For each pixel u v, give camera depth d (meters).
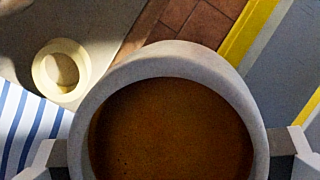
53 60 0.465
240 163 0.119
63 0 0.432
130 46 0.454
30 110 0.491
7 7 0.437
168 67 0.100
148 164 0.123
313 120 0.572
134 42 0.452
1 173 0.541
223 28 1.372
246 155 0.118
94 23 0.444
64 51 0.438
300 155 0.112
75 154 0.109
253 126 0.101
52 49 0.437
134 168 0.124
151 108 0.119
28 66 0.470
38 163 0.118
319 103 0.572
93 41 0.453
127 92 0.118
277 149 0.116
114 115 0.120
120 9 0.435
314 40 1.041
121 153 0.123
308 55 1.062
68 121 0.495
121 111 0.120
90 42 0.454
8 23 0.446
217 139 0.119
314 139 0.587
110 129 0.122
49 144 0.127
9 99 0.485
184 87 0.116
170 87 0.116
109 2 0.432
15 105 0.489
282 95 1.120
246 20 1.133
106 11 0.437
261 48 1.073
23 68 0.471
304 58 1.066
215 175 0.122
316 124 0.575
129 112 0.120
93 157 0.123
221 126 0.118
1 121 0.501
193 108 0.117
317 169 0.105
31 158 0.525
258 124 0.101
